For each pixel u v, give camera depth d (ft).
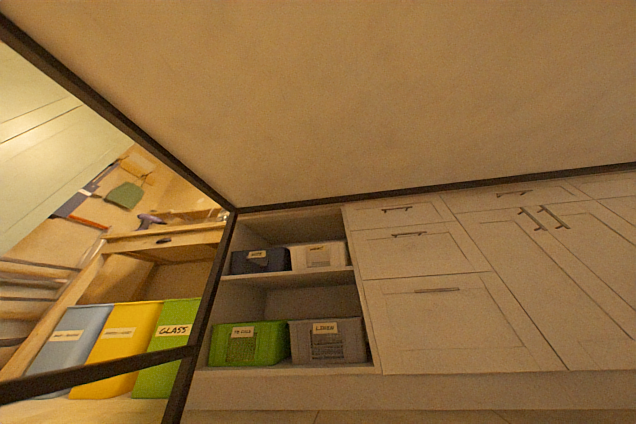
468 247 2.490
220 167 2.265
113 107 1.560
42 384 0.961
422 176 2.607
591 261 2.168
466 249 2.476
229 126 1.788
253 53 1.302
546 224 2.538
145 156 7.053
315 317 3.780
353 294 3.959
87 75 1.370
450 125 1.895
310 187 2.709
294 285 3.756
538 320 1.894
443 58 1.382
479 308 2.052
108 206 5.608
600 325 1.818
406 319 2.085
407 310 2.140
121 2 1.067
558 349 1.737
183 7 1.095
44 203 3.428
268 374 1.976
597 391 1.680
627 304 1.874
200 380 2.157
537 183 3.006
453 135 2.008
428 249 2.577
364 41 1.273
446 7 1.147
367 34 1.241
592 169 2.547
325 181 2.602
